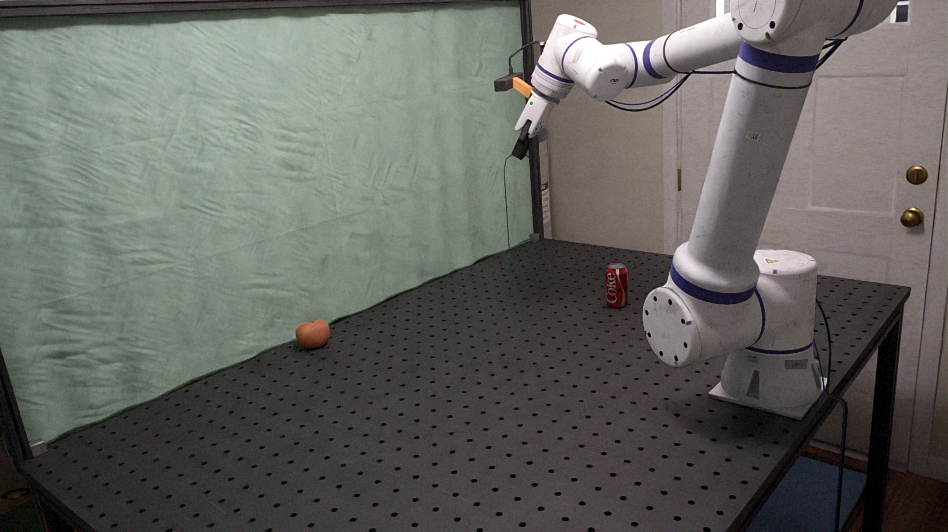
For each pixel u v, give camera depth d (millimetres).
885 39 2376
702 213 1297
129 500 1382
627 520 1206
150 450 1553
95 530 1300
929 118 2354
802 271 1427
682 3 2794
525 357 1845
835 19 1077
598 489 1303
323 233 2129
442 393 1694
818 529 2082
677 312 1375
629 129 3097
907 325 2570
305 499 1337
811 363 1505
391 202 2317
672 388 1626
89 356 1662
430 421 1574
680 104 2913
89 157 1605
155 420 1682
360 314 2239
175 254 1793
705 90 2828
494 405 1619
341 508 1302
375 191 2252
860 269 2628
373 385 1764
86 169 1606
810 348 1496
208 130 1804
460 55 2447
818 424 1549
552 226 3521
